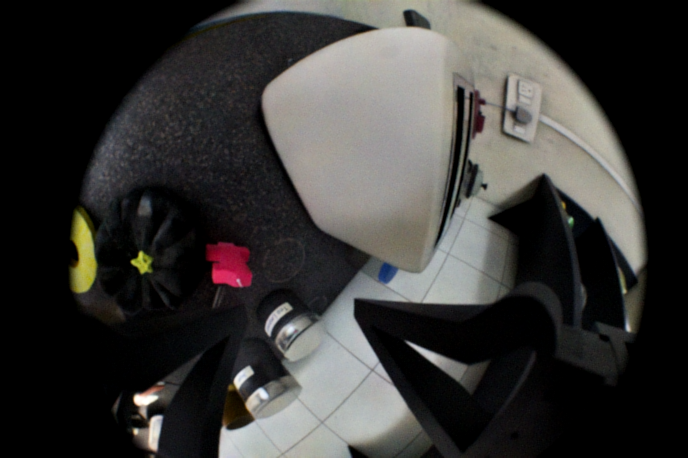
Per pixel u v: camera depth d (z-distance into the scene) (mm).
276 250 232
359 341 381
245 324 58
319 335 257
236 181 137
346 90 57
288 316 224
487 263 412
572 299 95
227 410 173
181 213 75
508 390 144
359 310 73
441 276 428
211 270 155
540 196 270
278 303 239
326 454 216
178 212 72
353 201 140
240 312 55
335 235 239
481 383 240
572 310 88
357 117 69
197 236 100
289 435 251
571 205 205
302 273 302
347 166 108
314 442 239
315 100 70
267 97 85
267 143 140
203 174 101
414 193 95
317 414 287
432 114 50
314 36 59
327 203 171
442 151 67
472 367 281
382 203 119
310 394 320
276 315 223
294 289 304
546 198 243
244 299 217
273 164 162
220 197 130
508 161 357
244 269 132
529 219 353
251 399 164
